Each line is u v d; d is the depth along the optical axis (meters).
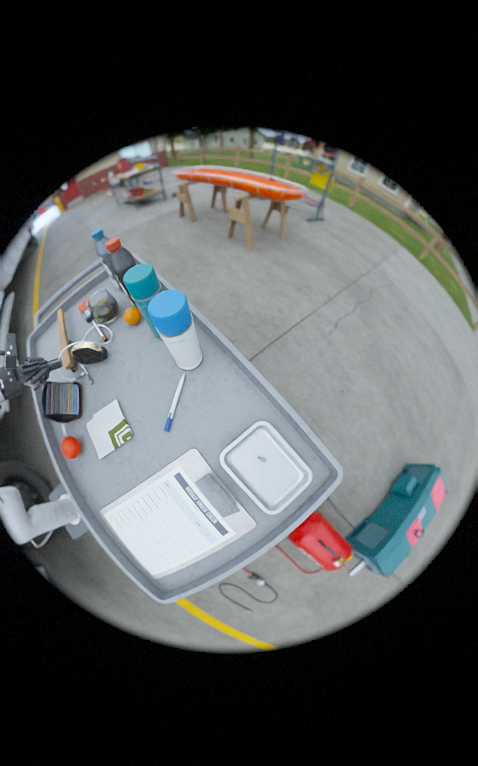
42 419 0.345
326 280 1.626
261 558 0.913
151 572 0.278
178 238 1.812
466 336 1.714
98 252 0.347
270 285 1.550
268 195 1.061
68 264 1.799
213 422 0.397
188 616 0.699
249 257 1.680
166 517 0.329
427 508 0.616
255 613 0.728
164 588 0.266
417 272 2.083
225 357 0.441
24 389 1.202
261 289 1.529
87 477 0.345
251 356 1.326
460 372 1.412
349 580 0.789
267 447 0.380
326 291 1.570
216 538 0.318
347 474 1.087
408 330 1.513
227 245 1.750
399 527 0.638
